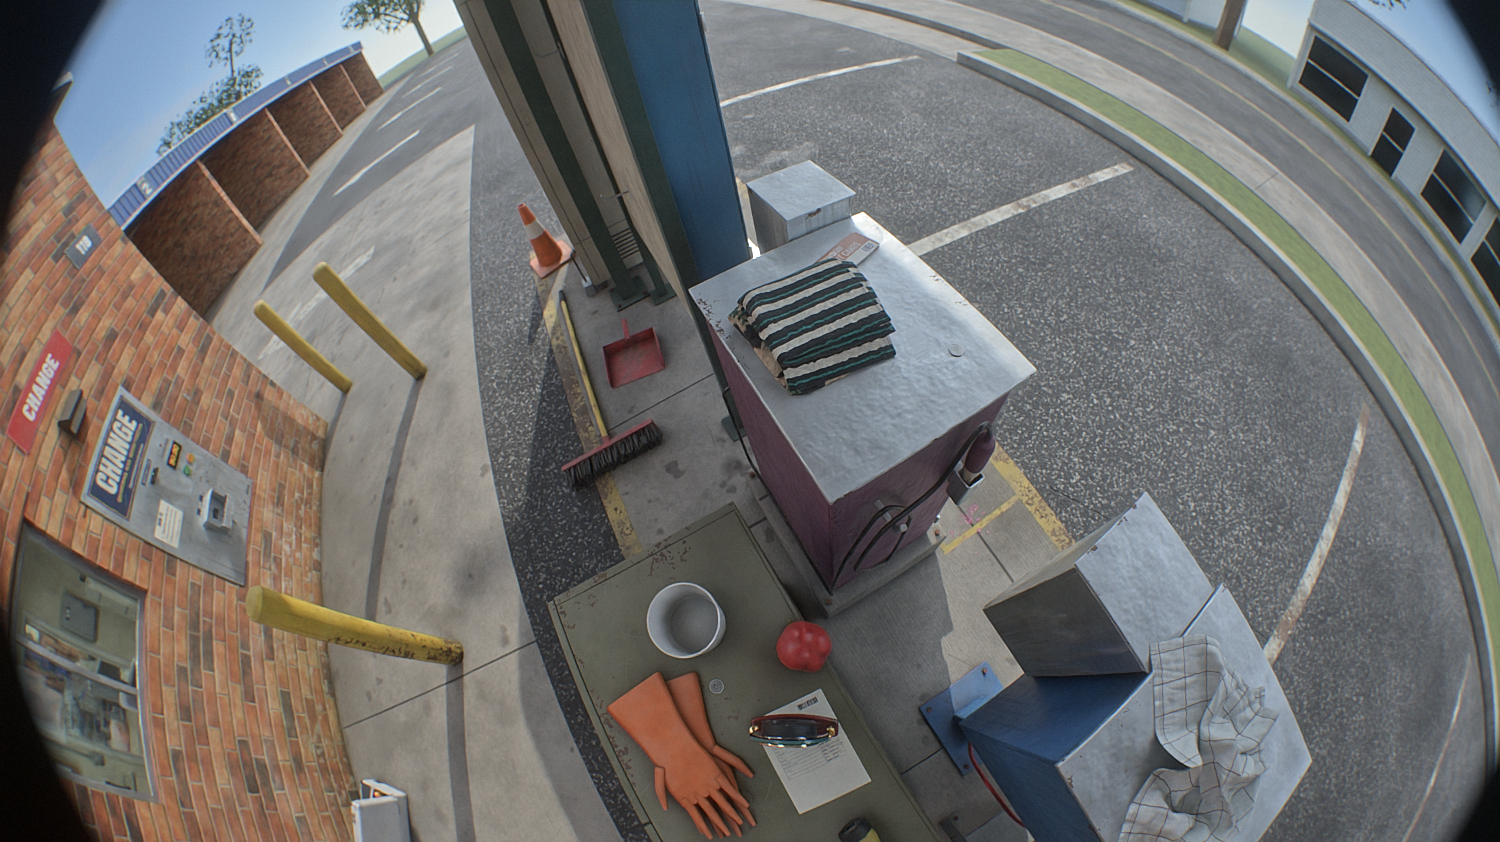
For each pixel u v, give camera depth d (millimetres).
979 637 1402
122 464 563
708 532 819
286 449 1854
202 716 585
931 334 714
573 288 2511
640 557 809
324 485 2097
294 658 1300
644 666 712
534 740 1367
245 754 702
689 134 919
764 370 717
